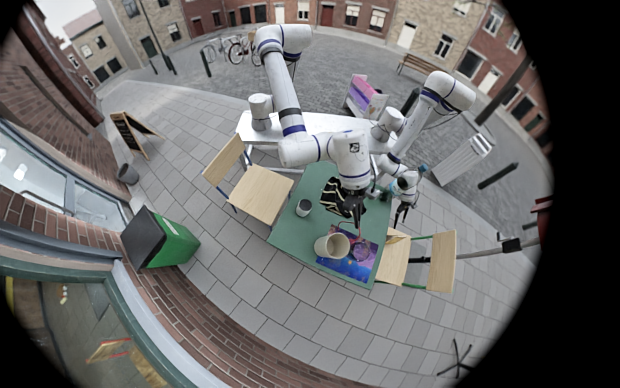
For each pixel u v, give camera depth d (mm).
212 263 1207
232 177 1723
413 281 785
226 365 396
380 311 759
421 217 1151
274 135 1200
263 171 1179
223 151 873
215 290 1061
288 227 674
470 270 577
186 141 2174
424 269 843
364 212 658
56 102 929
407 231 1115
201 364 336
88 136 1620
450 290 258
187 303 775
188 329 537
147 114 2999
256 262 1196
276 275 1116
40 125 481
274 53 469
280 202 1024
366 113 1699
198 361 346
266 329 839
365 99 1884
